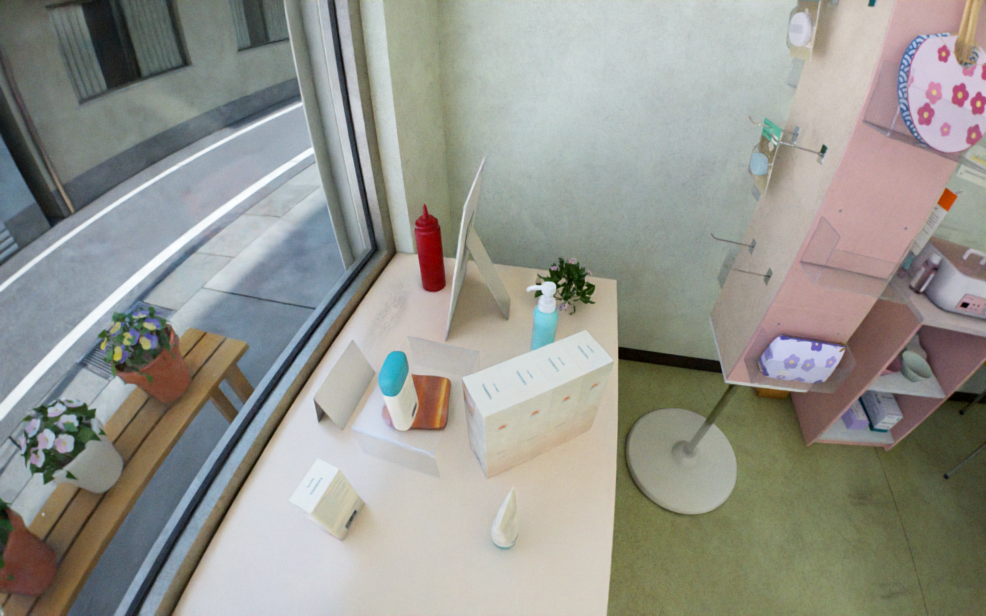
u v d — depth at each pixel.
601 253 1.220
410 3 0.701
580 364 0.491
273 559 0.437
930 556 0.778
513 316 0.816
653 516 1.033
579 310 0.831
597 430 0.611
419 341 0.760
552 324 0.649
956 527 0.821
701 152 0.937
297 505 0.394
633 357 1.484
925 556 0.783
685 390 1.383
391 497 0.522
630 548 0.965
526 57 0.881
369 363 0.715
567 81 0.901
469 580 0.438
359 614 0.397
